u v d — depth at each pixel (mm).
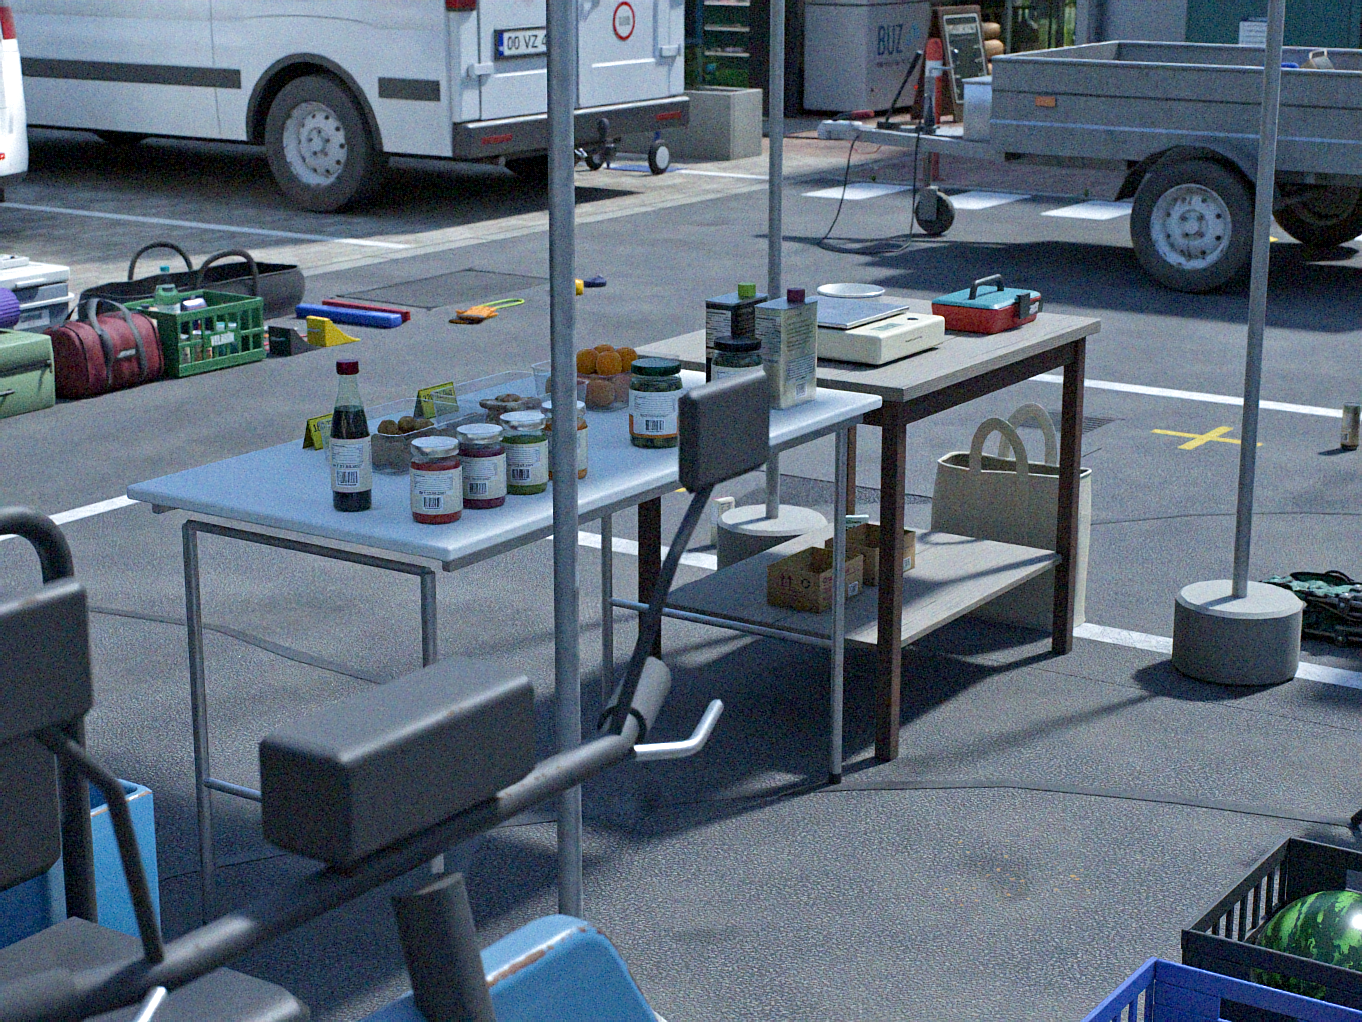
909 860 3977
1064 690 4822
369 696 1358
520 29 11545
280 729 1304
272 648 5082
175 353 7865
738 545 5443
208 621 5275
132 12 12298
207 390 7707
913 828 4113
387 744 1299
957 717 4664
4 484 6489
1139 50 10991
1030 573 4874
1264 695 4790
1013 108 10020
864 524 4933
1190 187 9455
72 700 1096
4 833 2011
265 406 7469
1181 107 9604
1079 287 9708
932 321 4528
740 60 19110
